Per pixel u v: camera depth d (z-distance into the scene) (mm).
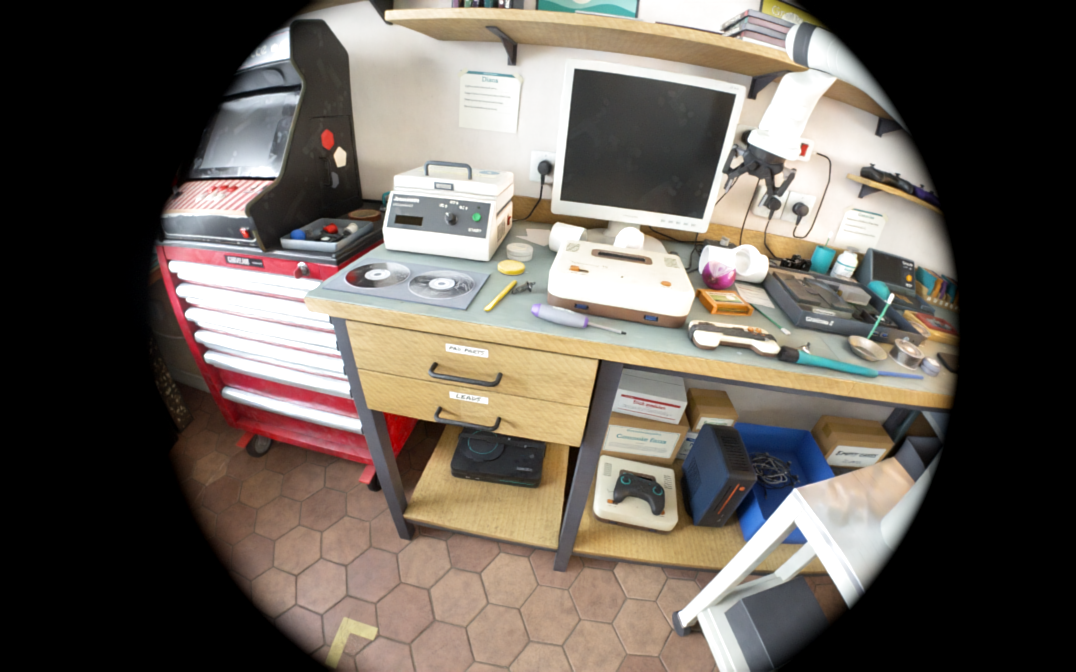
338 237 781
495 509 1042
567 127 795
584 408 645
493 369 623
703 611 807
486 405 673
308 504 1127
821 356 580
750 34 591
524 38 776
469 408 683
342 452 1114
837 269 941
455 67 897
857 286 830
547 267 780
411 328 583
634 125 783
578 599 990
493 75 898
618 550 970
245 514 1044
